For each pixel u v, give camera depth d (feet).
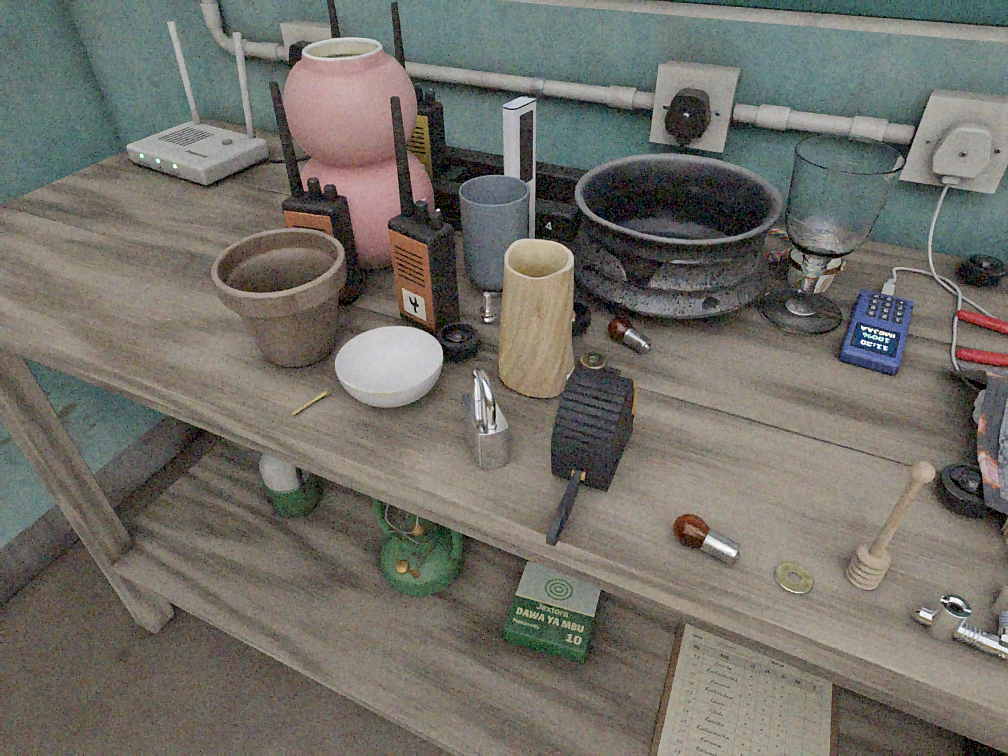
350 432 1.865
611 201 2.446
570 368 1.968
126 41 3.772
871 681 1.372
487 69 2.914
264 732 3.791
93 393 4.620
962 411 1.876
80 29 3.879
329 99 2.054
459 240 2.680
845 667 1.383
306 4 3.126
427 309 2.120
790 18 2.400
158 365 2.112
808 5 2.445
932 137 2.243
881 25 2.299
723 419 1.872
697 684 3.208
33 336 2.245
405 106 2.165
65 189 3.129
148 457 5.195
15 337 2.294
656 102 2.574
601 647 3.371
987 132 2.111
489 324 2.240
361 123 2.089
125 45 3.793
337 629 3.476
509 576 3.693
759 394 1.947
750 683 3.206
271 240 2.086
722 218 2.449
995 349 2.081
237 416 1.927
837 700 3.139
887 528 1.364
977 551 1.529
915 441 1.792
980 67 2.165
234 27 3.385
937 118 2.206
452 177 2.745
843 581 1.477
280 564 3.785
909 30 2.242
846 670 1.387
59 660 4.143
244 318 1.937
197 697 3.950
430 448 1.812
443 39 2.925
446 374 2.047
